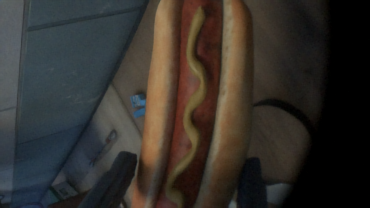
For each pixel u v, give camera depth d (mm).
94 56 536
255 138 258
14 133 676
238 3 93
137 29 507
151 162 119
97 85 637
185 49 111
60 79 554
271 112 233
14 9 375
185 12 112
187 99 110
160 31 121
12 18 386
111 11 452
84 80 594
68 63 521
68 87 591
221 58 106
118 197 116
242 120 93
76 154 939
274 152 220
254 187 75
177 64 118
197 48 105
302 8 176
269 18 229
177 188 106
